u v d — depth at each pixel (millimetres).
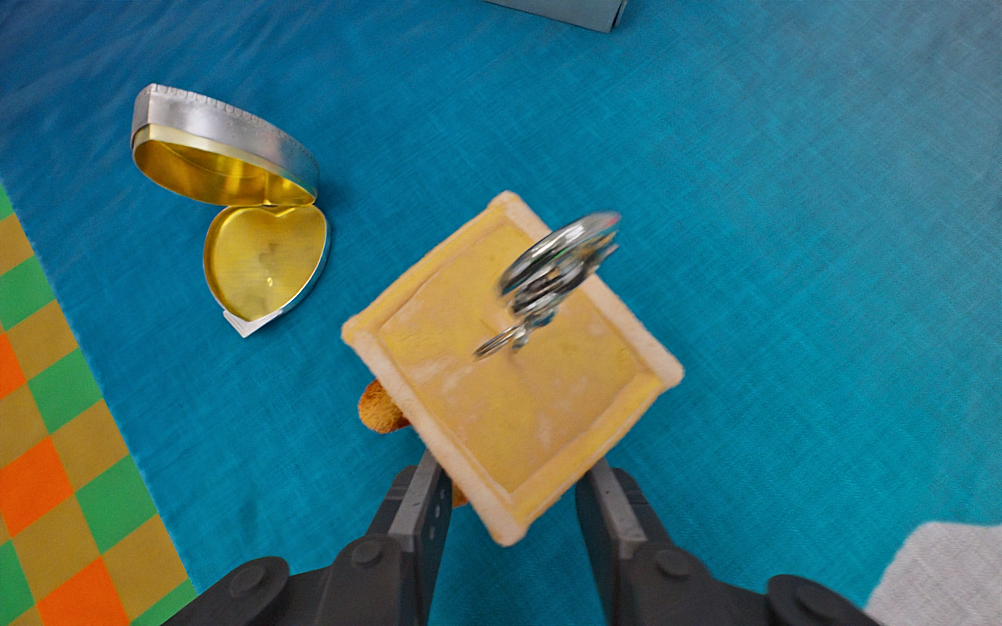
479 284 83
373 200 176
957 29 183
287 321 164
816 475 140
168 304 169
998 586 130
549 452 79
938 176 166
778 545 136
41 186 187
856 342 151
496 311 79
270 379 159
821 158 170
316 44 199
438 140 182
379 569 61
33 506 152
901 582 131
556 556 138
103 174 186
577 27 194
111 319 168
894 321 152
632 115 180
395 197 176
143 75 200
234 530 146
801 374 149
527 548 139
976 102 173
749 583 134
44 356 167
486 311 79
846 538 135
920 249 158
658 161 174
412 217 173
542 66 189
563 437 79
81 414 160
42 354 167
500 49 193
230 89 195
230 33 204
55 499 152
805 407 146
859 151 170
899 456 141
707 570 58
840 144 171
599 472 88
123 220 180
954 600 130
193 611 54
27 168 189
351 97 190
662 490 142
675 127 177
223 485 150
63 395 162
